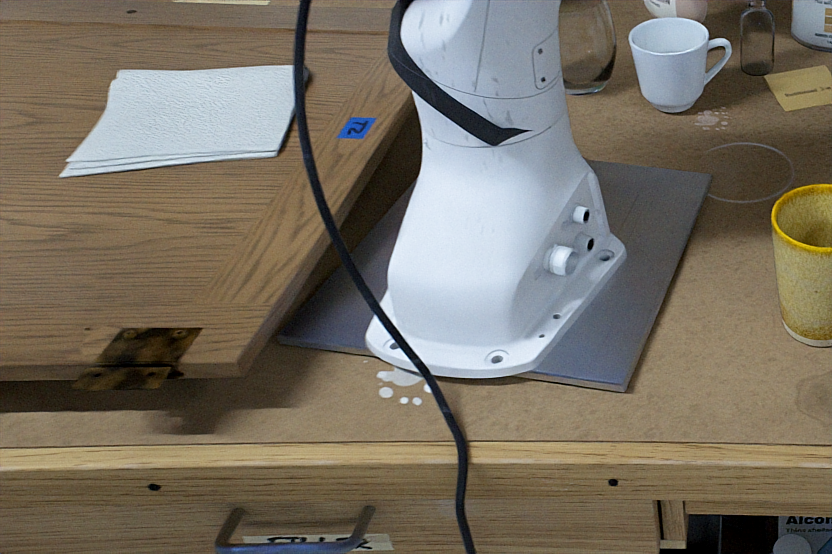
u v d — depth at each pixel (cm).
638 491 67.1
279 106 91.9
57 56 100.9
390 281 71.0
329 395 70.6
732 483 66.3
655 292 77.3
